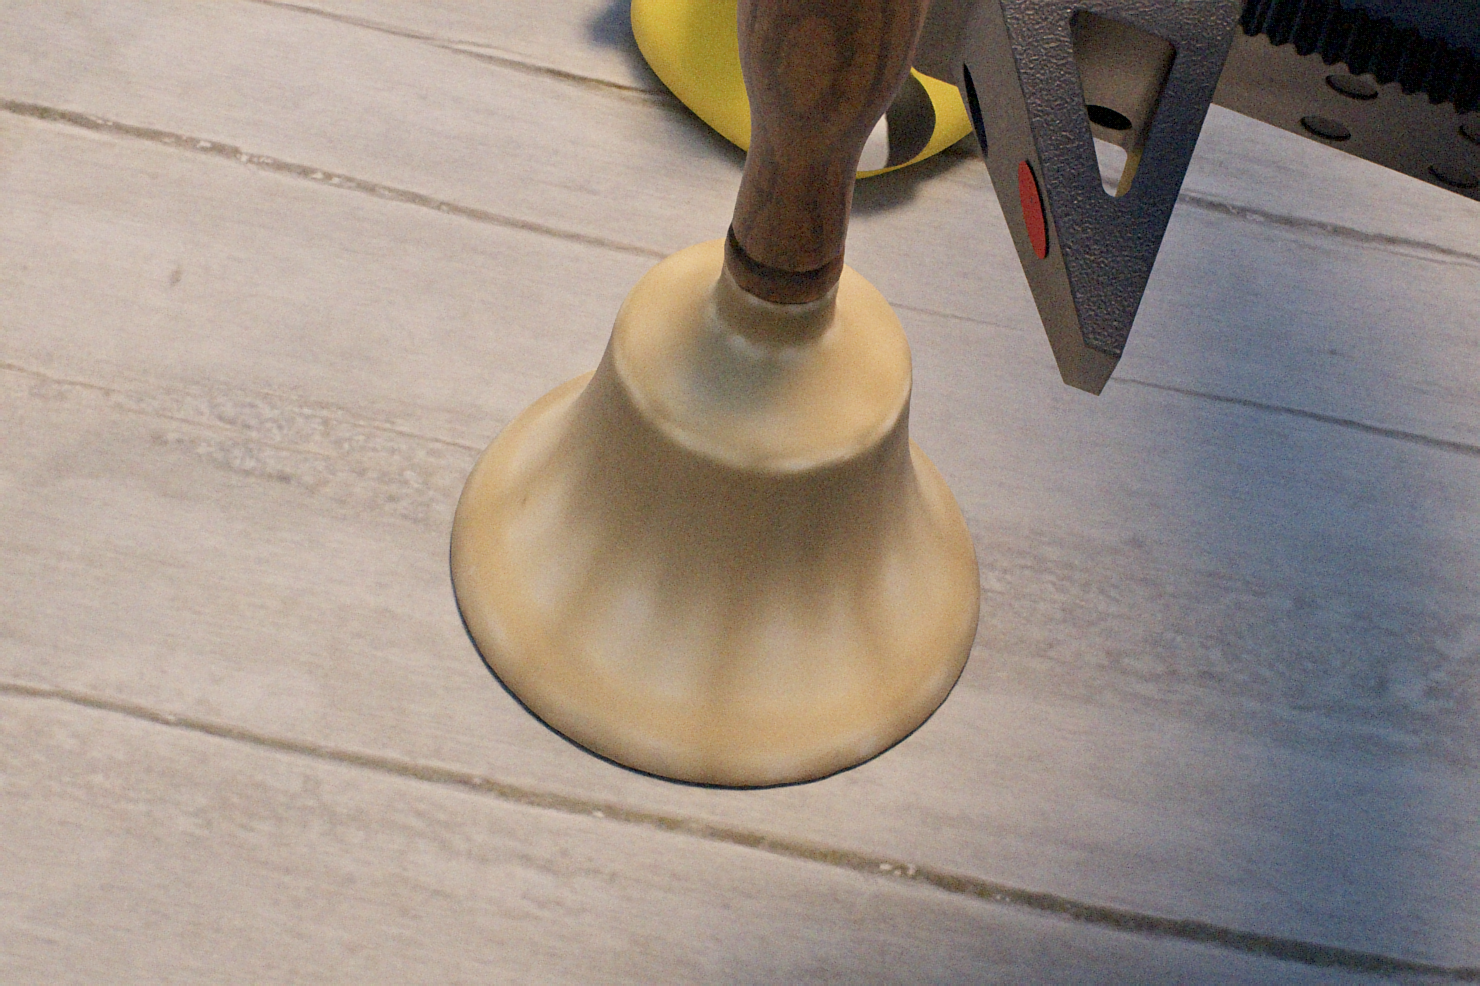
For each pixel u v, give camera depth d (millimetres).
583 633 572
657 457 553
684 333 552
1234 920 572
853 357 554
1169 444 630
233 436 604
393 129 651
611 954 553
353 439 607
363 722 572
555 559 575
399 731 572
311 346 618
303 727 570
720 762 571
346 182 642
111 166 637
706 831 569
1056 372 637
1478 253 669
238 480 598
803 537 559
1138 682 598
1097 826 579
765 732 571
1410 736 599
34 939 541
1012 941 564
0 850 549
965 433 625
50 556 584
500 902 556
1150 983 562
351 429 608
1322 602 613
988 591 605
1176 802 584
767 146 520
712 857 566
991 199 660
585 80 665
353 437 607
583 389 592
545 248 638
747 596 563
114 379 608
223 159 641
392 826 561
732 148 659
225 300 621
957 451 623
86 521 589
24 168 634
